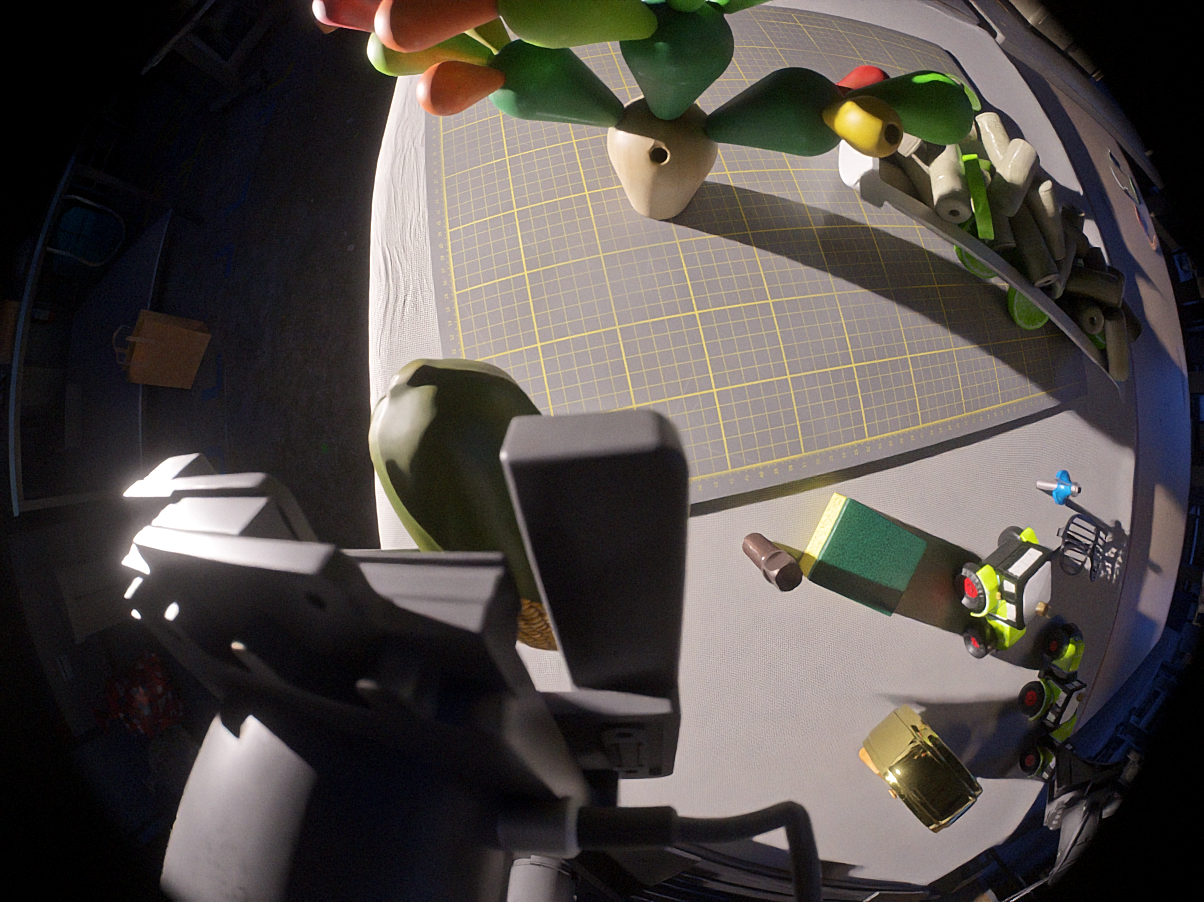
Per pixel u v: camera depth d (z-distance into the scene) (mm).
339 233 1063
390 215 259
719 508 253
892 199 174
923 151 170
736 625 256
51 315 828
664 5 86
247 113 1082
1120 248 214
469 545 112
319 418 1089
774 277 242
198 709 1244
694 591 256
